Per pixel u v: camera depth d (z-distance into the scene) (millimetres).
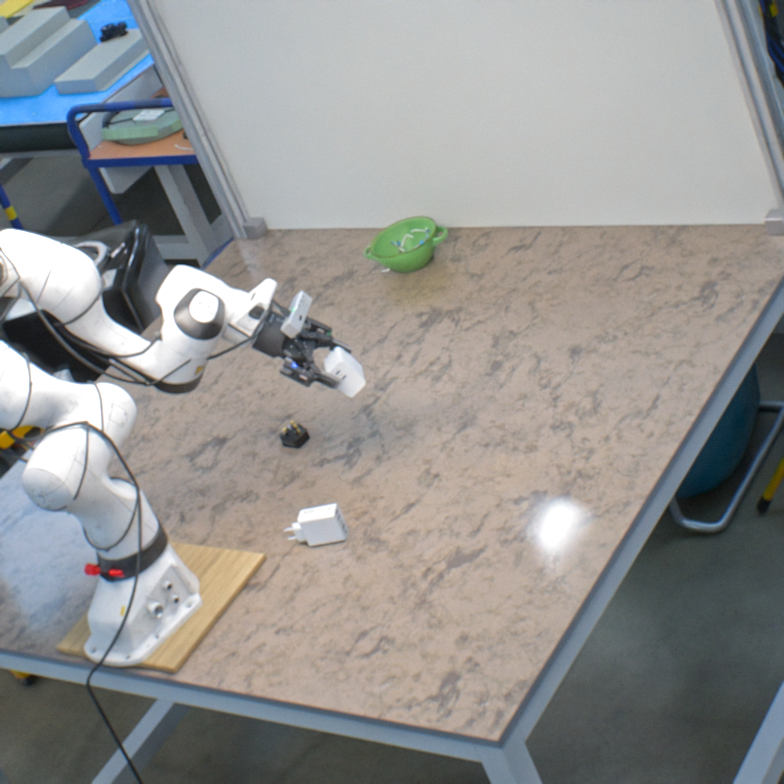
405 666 2925
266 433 3655
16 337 4284
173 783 4274
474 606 2989
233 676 3055
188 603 3235
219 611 3200
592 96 3709
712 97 3561
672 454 3142
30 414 3123
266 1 4029
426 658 2924
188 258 6101
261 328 3325
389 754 4104
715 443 4346
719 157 3629
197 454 3680
